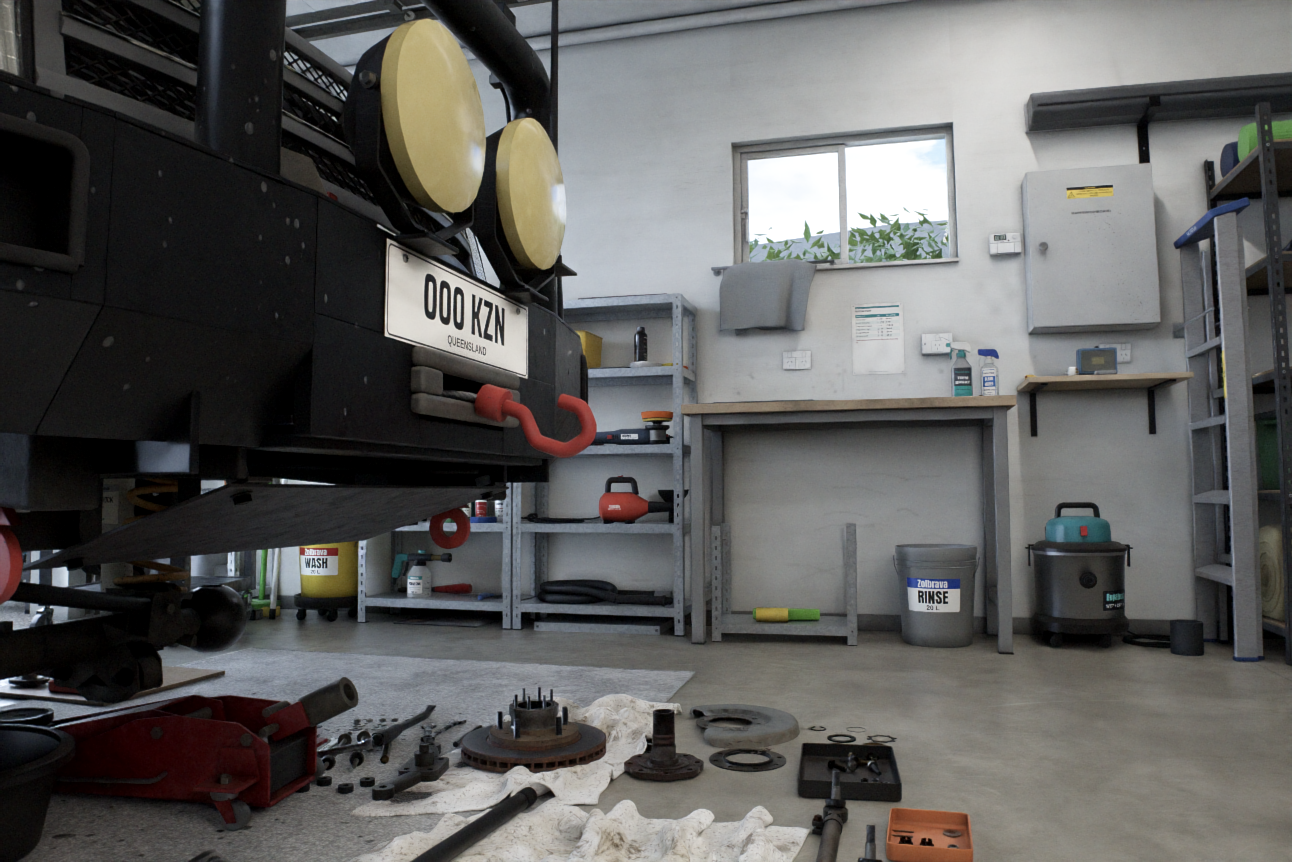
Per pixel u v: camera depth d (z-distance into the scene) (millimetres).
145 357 670
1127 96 3441
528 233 1176
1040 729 2142
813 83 3932
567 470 4104
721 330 3861
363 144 874
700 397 3968
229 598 1941
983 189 3717
